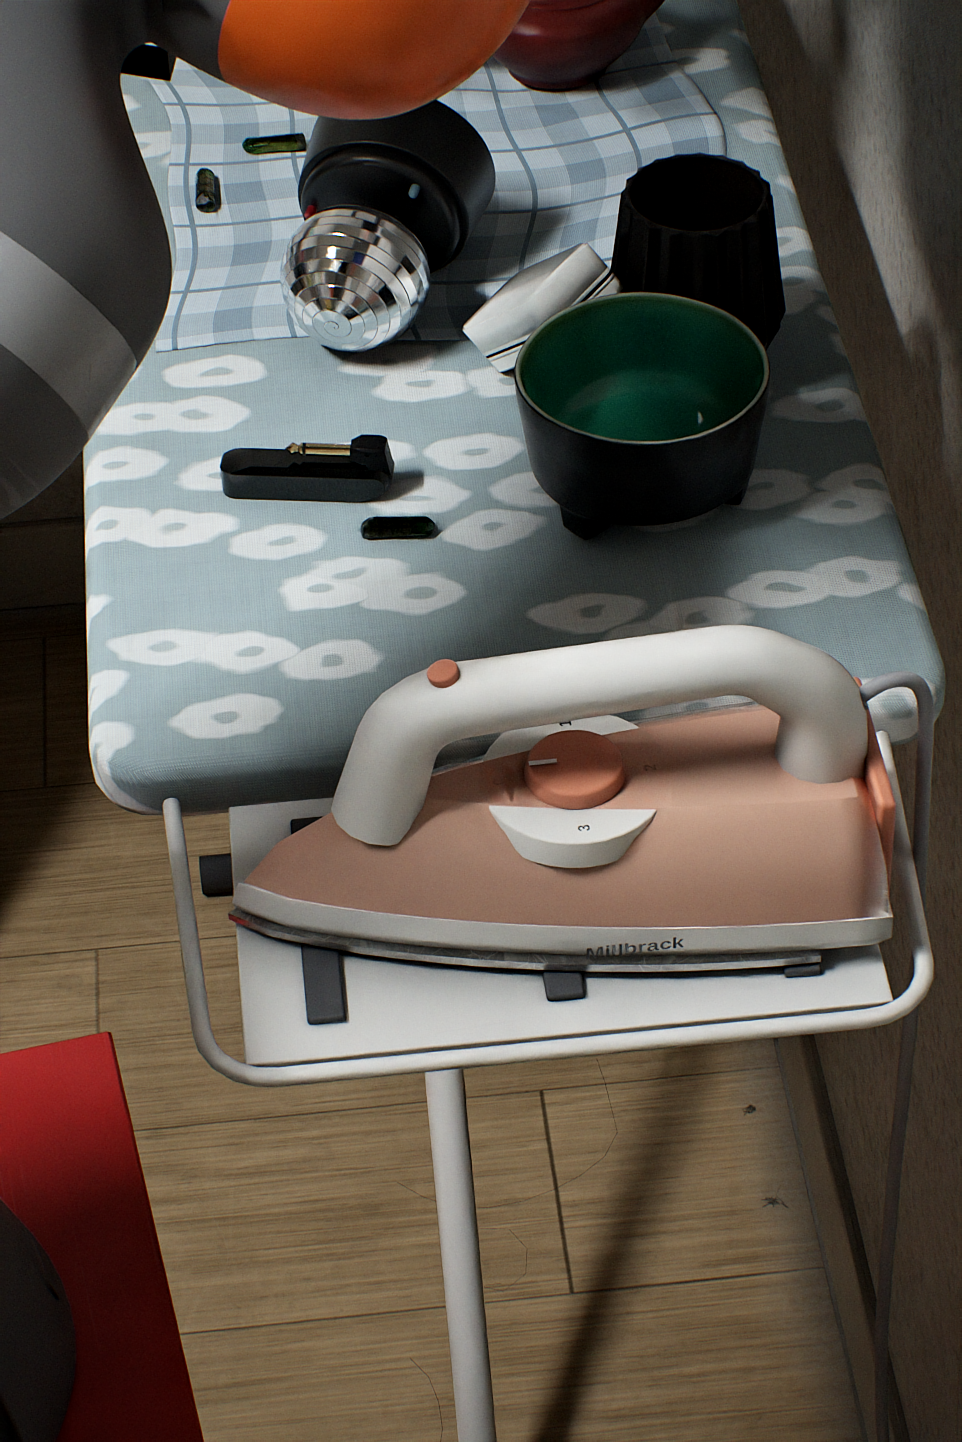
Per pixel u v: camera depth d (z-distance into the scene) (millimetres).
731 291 1555
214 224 1722
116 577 1513
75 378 1146
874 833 1311
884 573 1499
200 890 2576
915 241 1686
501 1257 2301
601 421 1550
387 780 1298
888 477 1826
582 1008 1334
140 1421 1368
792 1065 2371
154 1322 1406
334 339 1603
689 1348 2238
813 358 1621
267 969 1355
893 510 1536
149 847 2613
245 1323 2265
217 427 1595
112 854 2608
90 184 1142
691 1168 2354
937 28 1581
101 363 1155
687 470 1474
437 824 1319
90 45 1162
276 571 1513
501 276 1680
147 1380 1384
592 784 1314
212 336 1648
